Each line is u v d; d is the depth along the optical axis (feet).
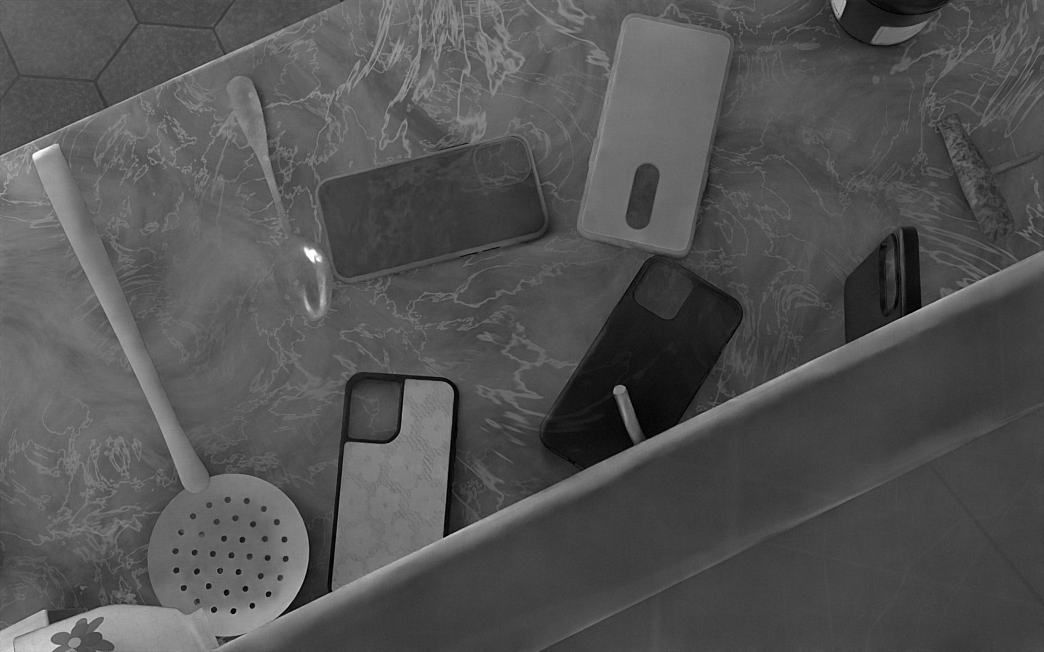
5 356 3.466
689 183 3.487
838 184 3.520
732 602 0.579
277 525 3.386
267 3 6.552
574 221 3.509
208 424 3.441
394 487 3.378
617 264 3.493
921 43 3.571
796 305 3.477
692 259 3.495
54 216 3.516
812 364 0.372
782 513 0.364
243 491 3.400
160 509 3.412
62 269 3.497
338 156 3.535
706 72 3.527
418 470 3.384
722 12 3.585
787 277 3.487
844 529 0.583
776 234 3.503
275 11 6.546
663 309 3.477
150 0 6.555
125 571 3.391
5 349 3.469
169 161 3.535
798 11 3.584
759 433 0.366
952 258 3.492
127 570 3.391
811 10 3.585
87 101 6.487
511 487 3.416
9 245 3.506
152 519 3.408
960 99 3.550
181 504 3.392
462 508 3.409
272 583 3.358
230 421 3.441
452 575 0.361
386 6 3.591
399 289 3.487
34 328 3.476
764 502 0.363
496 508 3.409
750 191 3.519
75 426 3.441
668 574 0.362
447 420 3.401
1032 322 0.369
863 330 3.266
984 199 3.441
